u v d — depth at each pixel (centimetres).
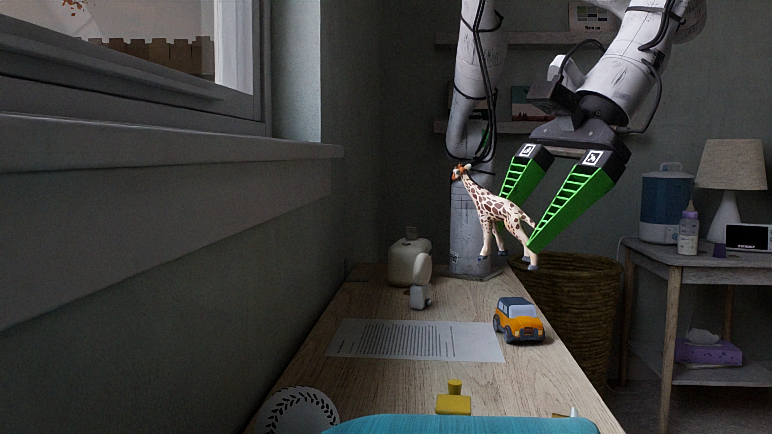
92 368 30.8
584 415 55.6
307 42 92.8
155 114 54.2
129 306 34.6
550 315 176.3
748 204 205.2
